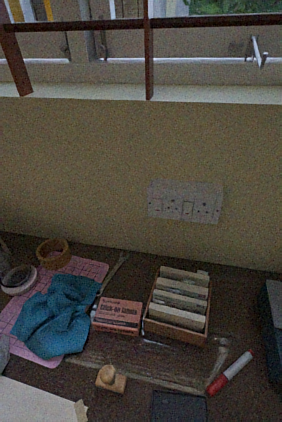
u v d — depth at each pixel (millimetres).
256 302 603
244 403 448
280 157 453
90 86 541
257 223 573
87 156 549
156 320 546
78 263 714
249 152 460
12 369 503
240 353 514
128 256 726
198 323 495
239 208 555
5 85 577
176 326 536
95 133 504
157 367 498
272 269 674
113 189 600
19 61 464
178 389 468
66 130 515
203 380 478
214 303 605
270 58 519
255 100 415
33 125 524
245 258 667
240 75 499
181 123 451
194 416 433
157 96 455
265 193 513
